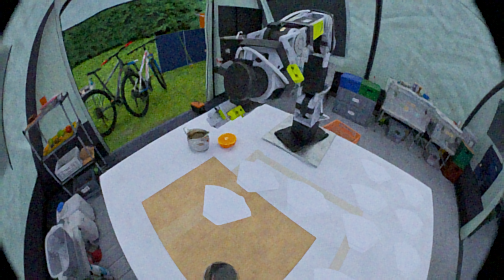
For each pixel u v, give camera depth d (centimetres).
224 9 147.2
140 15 518.6
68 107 88.5
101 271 51.9
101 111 163.4
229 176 49.3
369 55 187.7
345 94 195.3
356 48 196.5
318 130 64.8
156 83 338.5
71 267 30.2
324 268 27.0
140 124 201.1
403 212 33.4
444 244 45.3
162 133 183.0
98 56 418.7
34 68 37.3
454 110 101.7
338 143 61.4
